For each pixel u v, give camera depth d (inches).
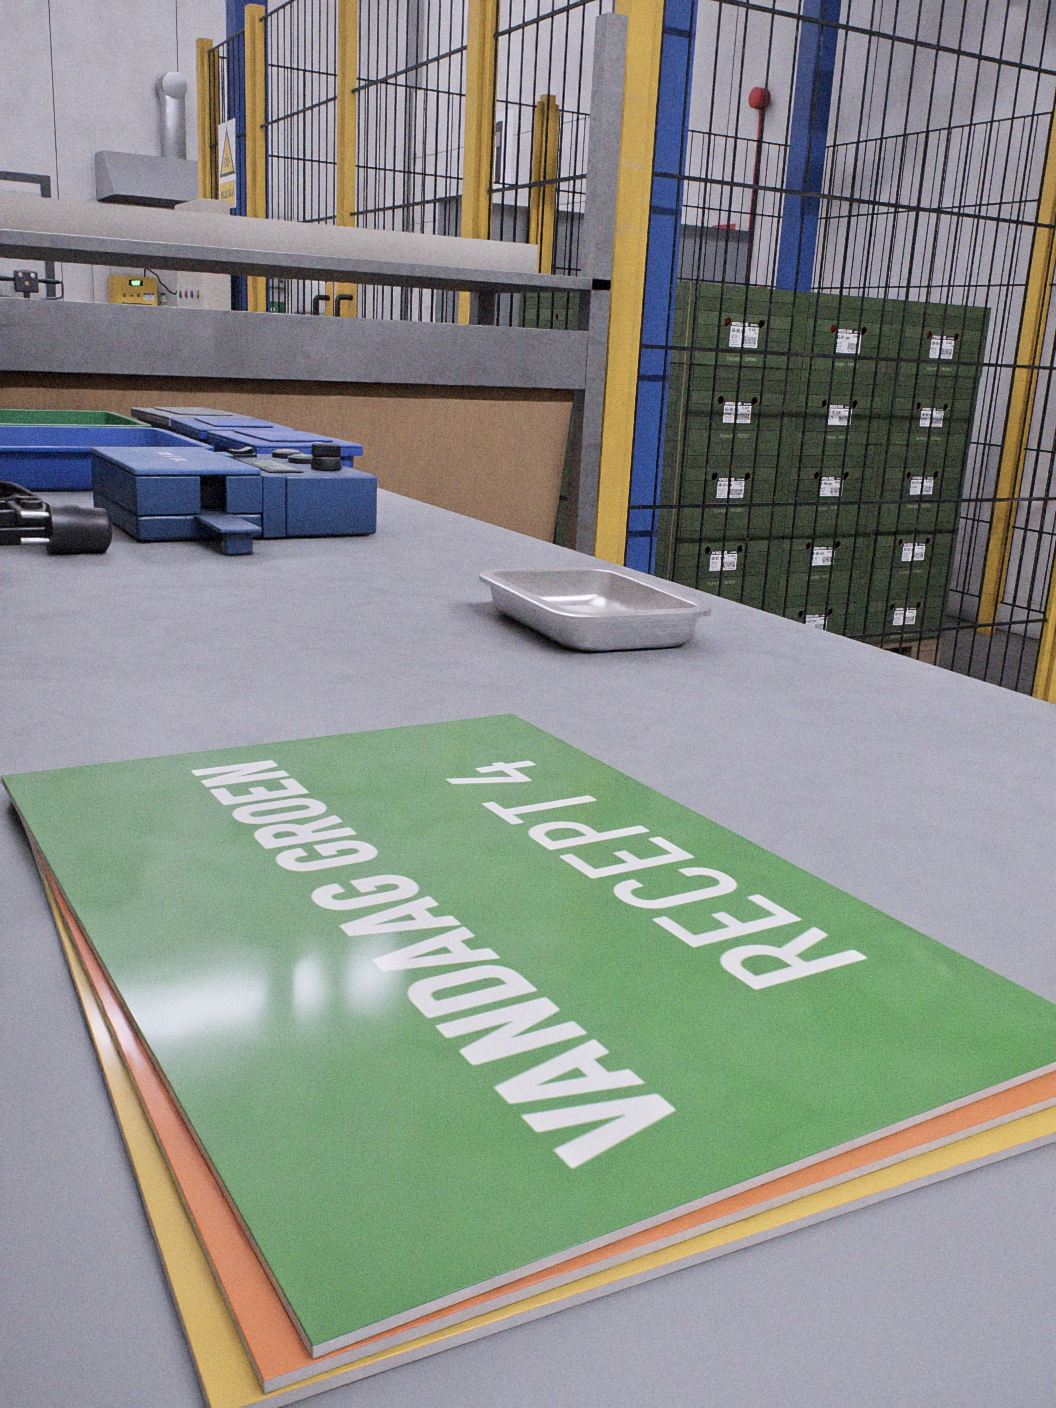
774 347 145.48
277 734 21.04
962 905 15.78
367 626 29.14
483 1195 9.43
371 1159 9.77
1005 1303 9.11
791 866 15.81
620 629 27.56
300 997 12.09
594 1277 8.99
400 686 24.30
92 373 73.21
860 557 161.06
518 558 39.36
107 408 74.42
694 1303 8.95
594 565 38.83
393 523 45.30
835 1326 8.81
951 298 205.53
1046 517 199.22
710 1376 8.32
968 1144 10.75
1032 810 19.31
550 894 14.64
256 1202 9.22
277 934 13.32
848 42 226.92
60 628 27.44
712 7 258.87
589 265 86.54
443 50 365.04
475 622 30.14
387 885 14.65
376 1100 10.53
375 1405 7.96
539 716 22.83
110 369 72.89
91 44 390.10
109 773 17.80
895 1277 9.31
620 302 92.23
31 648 25.66
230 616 29.42
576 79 299.79
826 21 95.48
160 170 392.64
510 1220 9.18
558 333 86.32
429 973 12.68
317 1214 9.13
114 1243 9.24
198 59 176.70
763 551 152.88
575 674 25.87
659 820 17.12
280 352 77.41
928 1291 9.19
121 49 394.47
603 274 86.77
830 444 153.64
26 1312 8.56
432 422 84.80
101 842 15.43
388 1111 10.39
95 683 23.43
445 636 28.57
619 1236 9.18
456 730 20.58
